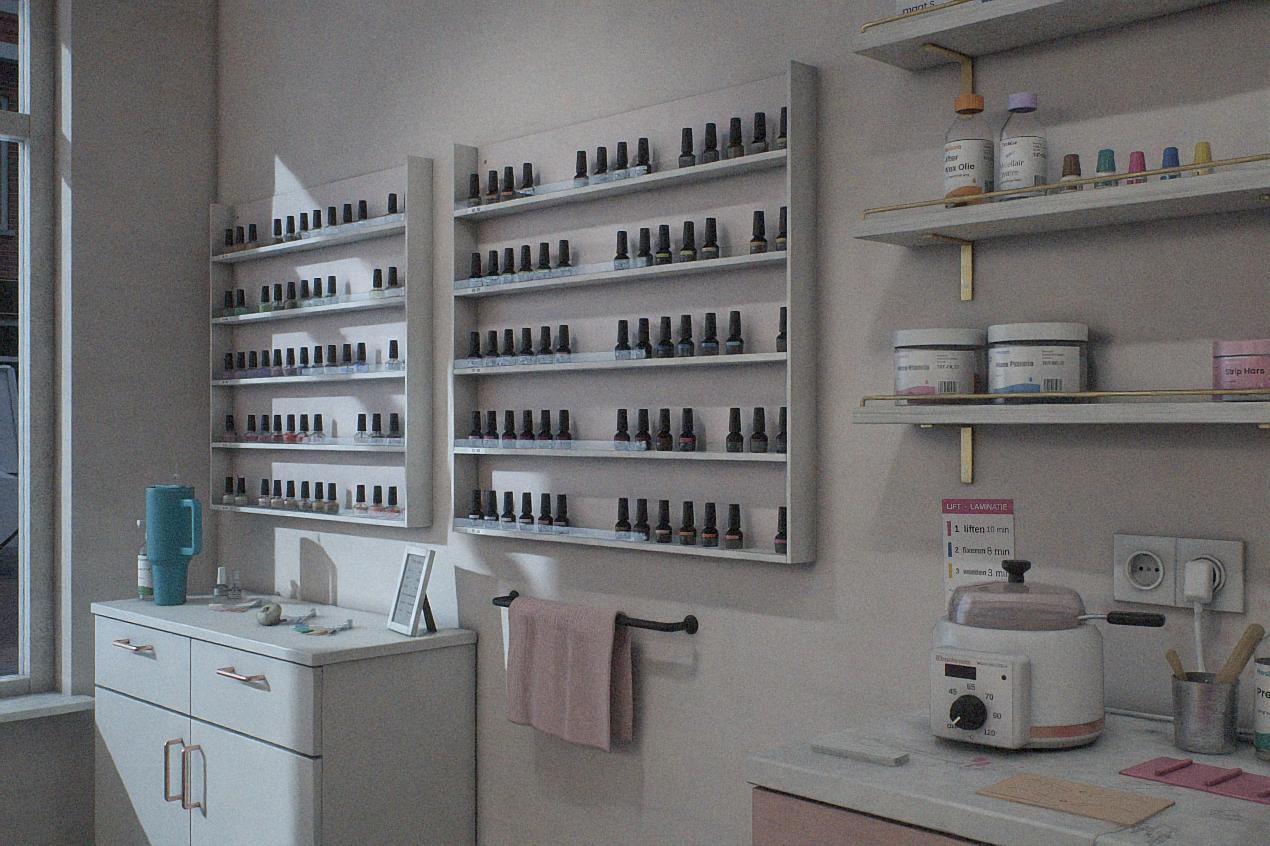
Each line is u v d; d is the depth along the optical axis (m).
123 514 3.059
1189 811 1.192
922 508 1.805
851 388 1.889
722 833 2.062
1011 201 1.560
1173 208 1.486
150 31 3.103
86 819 3.000
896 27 1.674
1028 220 1.574
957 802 1.221
